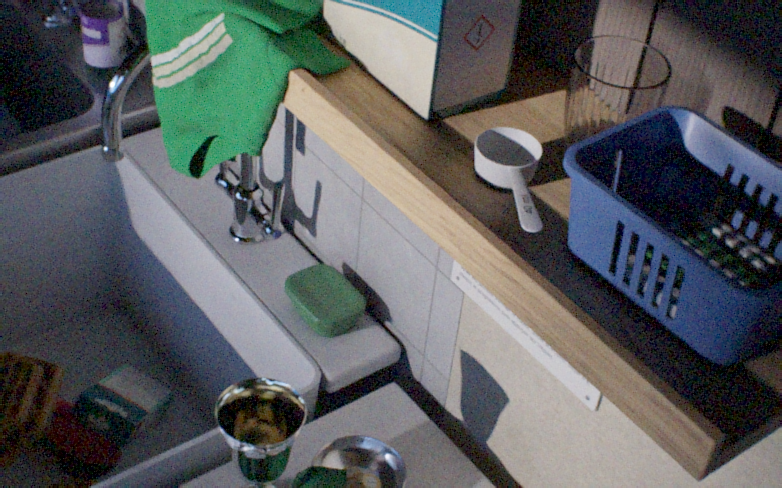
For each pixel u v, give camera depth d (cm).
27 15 199.6
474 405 142.4
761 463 104.9
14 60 209.0
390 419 144.8
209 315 167.6
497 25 97.9
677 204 93.3
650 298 82.9
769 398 79.3
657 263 80.6
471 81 100.3
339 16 106.4
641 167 91.3
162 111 119.9
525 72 107.9
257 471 123.2
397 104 102.2
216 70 109.6
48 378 166.7
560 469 132.0
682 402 75.6
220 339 167.0
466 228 87.7
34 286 182.5
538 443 133.8
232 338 163.5
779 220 86.3
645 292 83.1
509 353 132.3
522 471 138.7
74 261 184.8
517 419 135.7
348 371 146.6
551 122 102.1
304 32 107.3
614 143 87.2
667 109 89.7
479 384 139.8
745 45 90.0
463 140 99.0
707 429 74.0
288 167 160.3
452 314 139.0
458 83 99.5
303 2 108.6
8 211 172.2
